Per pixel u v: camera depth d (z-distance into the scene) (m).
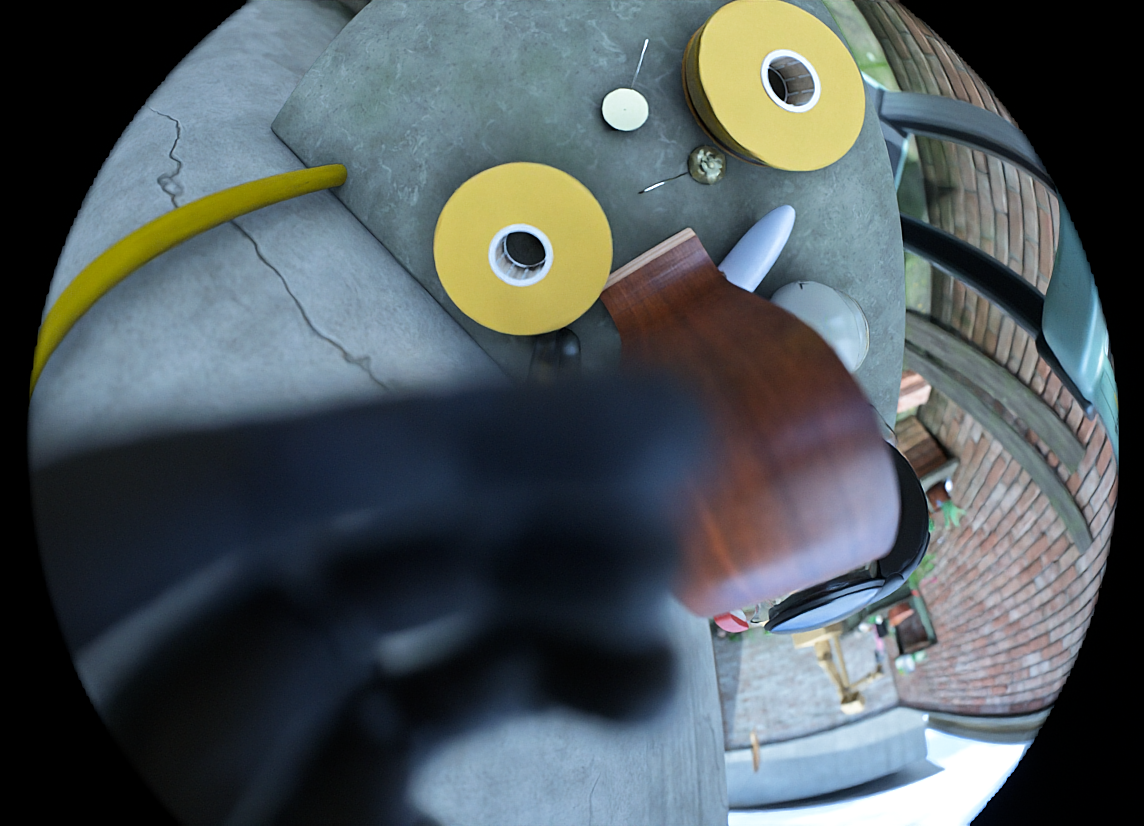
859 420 0.088
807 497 0.099
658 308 0.256
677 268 0.247
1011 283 0.211
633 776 0.240
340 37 0.096
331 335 0.180
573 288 0.241
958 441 1.034
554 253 0.222
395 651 0.143
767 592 0.127
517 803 0.141
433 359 0.264
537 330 0.268
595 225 0.205
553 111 0.173
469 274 0.232
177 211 0.065
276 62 0.130
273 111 0.142
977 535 0.950
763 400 0.109
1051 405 0.356
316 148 0.167
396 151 0.185
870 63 0.340
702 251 0.235
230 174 0.113
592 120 0.178
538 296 0.246
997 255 0.417
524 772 0.161
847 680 1.753
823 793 2.620
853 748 2.665
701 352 0.155
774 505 0.105
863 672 2.731
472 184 0.182
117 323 0.054
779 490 0.103
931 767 1.574
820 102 0.116
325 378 0.169
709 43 0.104
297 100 0.128
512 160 0.201
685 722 0.385
